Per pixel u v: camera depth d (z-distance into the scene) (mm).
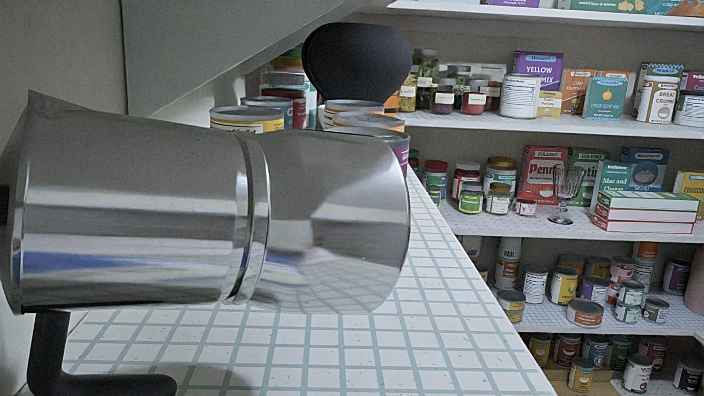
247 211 232
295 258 240
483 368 330
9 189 193
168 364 316
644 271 1832
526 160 1741
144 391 270
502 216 1632
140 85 427
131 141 218
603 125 1480
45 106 216
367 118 565
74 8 339
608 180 1641
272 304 258
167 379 282
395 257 258
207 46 421
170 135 231
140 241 211
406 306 402
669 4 1597
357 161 259
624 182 1644
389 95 791
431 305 406
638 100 1705
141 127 228
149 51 420
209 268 228
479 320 387
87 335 342
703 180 1660
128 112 433
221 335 350
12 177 193
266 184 236
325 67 740
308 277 245
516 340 363
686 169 1853
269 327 363
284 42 968
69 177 200
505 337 366
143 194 211
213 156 232
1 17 263
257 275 239
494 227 1528
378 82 748
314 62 750
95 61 372
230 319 370
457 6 1336
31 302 208
